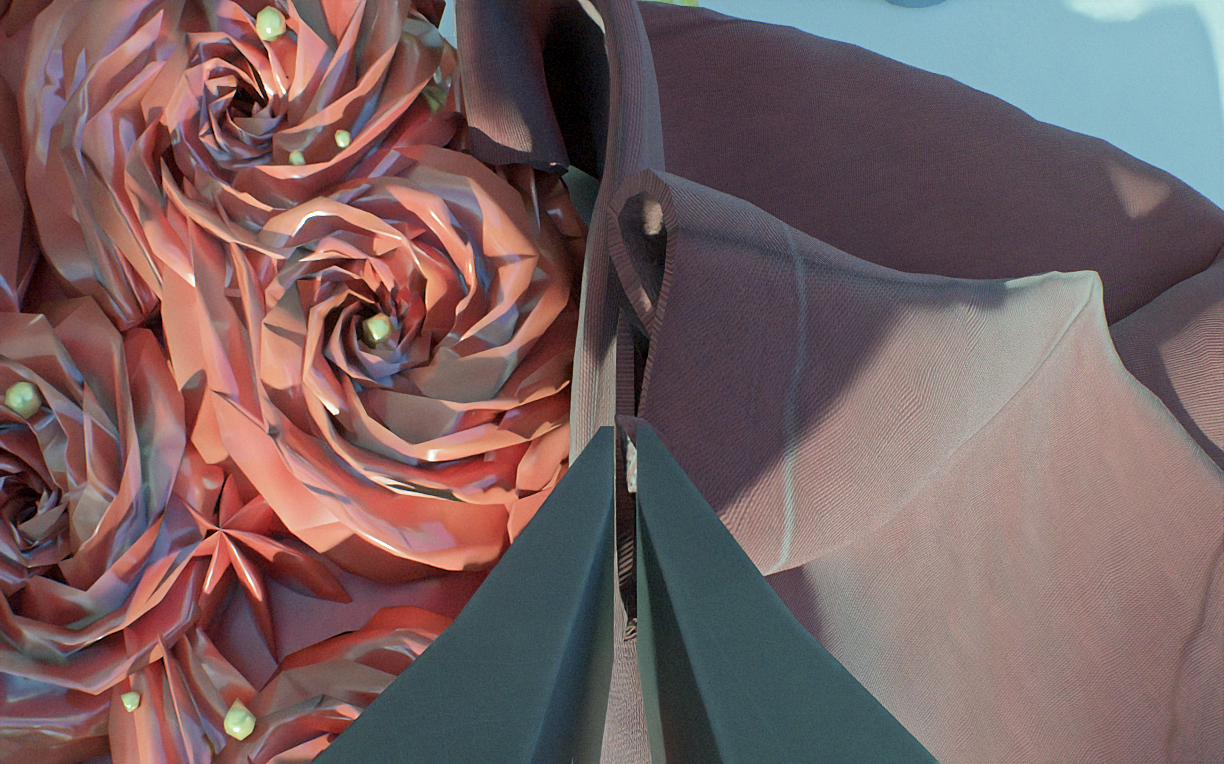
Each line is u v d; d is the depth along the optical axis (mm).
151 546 144
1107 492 212
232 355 148
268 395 146
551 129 179
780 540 132
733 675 84
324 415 146
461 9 156
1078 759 206
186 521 146
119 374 147
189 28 159
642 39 152
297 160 153
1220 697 211
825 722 79
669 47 241
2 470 145
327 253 152
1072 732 207
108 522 141
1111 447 212
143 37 156
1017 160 245
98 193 151
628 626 117
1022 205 242
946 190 242
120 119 155
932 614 196
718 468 129
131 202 154
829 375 135
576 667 94
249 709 141
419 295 160
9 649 141
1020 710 204
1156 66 275
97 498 143
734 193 243
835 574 179
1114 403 210
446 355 154
